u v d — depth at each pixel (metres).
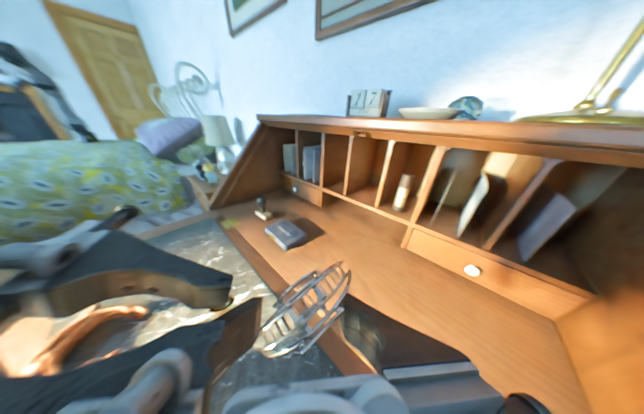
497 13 0.302
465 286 0.300
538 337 0.231
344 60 0.517
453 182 0.407
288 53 0.656
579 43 0.261
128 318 0.228
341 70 0.534
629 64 0.242
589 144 0.155
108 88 2.219
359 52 0.480
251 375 0.183
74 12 1.874
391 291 0.284
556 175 0.299
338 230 0.435
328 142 0.448
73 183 0.870
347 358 0.201
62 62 1.927
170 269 0.097
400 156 0.390
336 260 0.341
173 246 0.354
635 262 0.192
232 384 0.176
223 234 0.397
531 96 0.308
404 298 0.274
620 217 0.229
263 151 0.563
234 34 0.830
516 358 0.209
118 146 1.250
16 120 1.895
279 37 0.659
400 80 0.436
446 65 0.369
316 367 0.192
